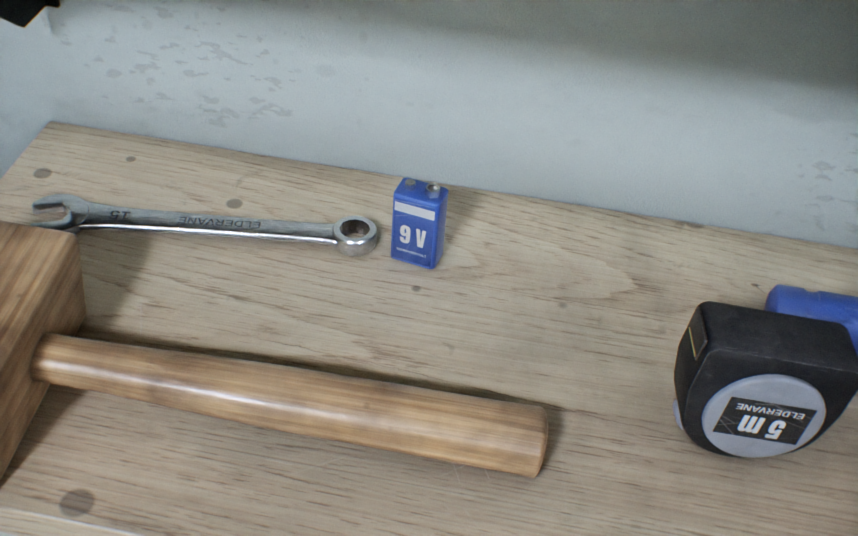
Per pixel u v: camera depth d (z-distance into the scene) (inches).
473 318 22.27
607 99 23.61
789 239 24.88
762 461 19.82
